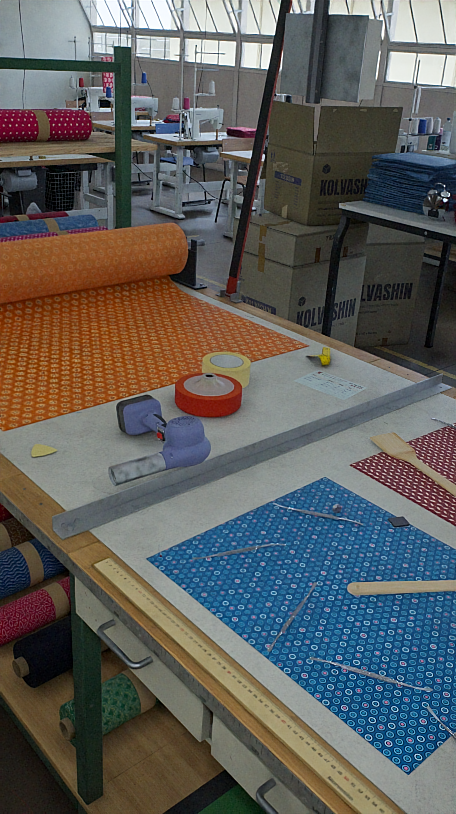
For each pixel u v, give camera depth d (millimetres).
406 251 4474
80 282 2193
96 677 1424
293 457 1516
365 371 1945
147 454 1493
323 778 850
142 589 1118
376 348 4673
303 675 991
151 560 1190
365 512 1349
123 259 2245
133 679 1724
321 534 1280
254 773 989
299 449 1548
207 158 7622
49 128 2500
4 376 1785
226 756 1033
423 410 1752
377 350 4642
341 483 1436
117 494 1309
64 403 1674
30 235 2503
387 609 1118
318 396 1789
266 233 3884
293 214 4008
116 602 1103
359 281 4196
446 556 1245
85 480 1393
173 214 7710
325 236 3884
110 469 1340
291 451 1538
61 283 2149
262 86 9729
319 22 1220
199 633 1051
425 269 6457
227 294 2433
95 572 1157
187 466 1392
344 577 1179
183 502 1345
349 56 1214
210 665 990
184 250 2383
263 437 1586
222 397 1645
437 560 1233
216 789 1593
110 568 1158
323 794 837
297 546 1245
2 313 2127
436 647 1053
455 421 1709
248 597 1124
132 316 2220
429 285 6016
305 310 3987
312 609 1108
